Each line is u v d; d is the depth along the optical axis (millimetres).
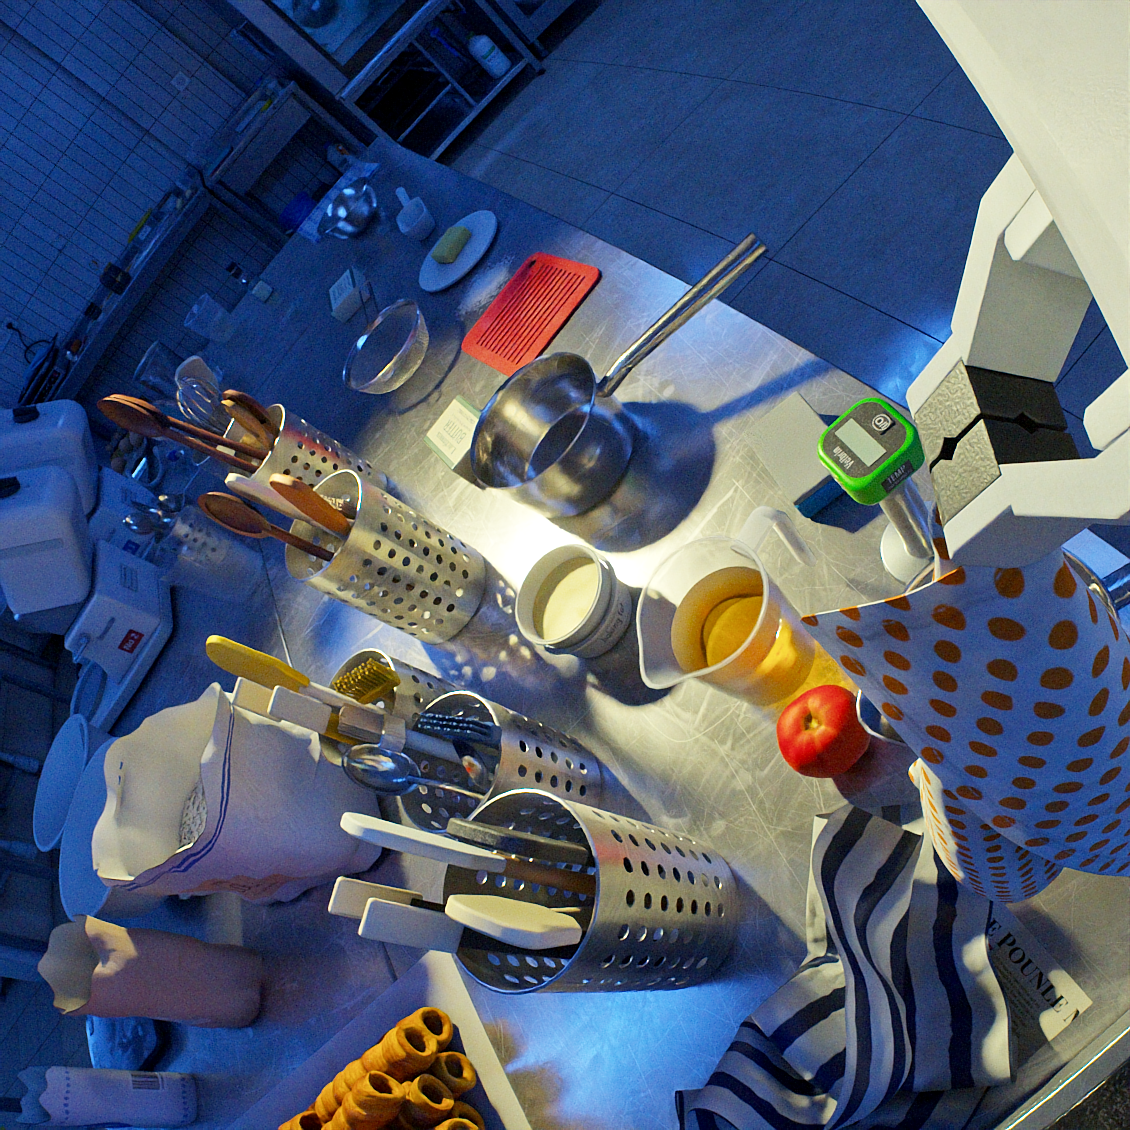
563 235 1058
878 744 524
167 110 3514
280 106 3315
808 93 2251
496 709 588
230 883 754
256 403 843
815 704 507
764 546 651
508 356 993
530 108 3473
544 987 398
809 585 610
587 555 704
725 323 788
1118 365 1328
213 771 657
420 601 786
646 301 882
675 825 593
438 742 617
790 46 2427
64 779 1217
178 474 1664
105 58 3199
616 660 696
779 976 494
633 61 3069
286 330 1599
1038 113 74
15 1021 3097
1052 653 135
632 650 690
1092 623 132
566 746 636
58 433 1300
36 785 3716
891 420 446
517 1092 567
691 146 2500
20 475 1152
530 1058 575
